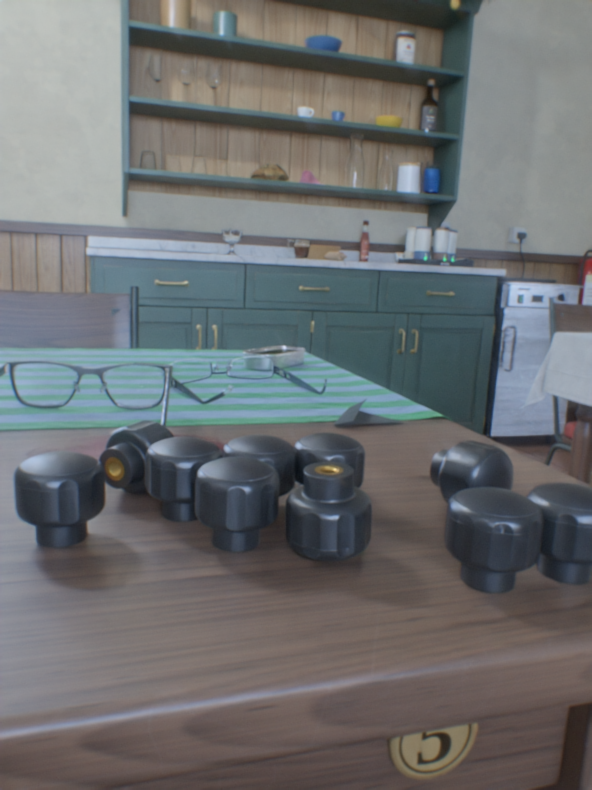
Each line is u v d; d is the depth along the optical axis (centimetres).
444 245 315.3
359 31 318.7
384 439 51.5
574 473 164.6
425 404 316.5
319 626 24.1
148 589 26.2
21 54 280.8
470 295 310.7
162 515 33.8
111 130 297.1
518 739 30.7
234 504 28.7
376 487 39.9
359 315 296.8
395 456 46.9
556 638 24.1
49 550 29.3
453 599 26.6
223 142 311.0
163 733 19.7
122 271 263.0
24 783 18.7
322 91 319.5
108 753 19.3
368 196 323.7
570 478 43.6
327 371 83.2
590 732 30.2
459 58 316.8
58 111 289.3
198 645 22.5
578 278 376.7
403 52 310.6
